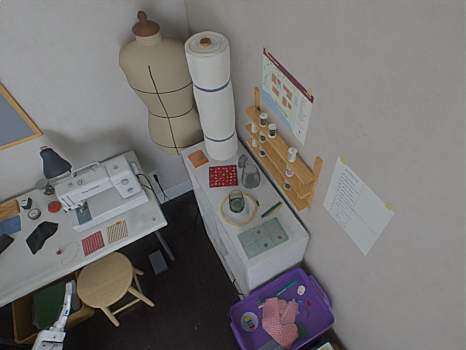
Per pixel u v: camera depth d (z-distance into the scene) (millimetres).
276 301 1532
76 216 1742
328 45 769
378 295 1087
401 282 928
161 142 1812
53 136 1792
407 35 571
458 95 535
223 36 1198
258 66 1155
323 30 762
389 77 646
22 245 1756
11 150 1734
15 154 1761
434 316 858
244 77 1315
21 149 1757
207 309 2218
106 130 1929
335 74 790
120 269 1937
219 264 2389
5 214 1837
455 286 737
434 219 704
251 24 1070
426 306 870
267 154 1281
